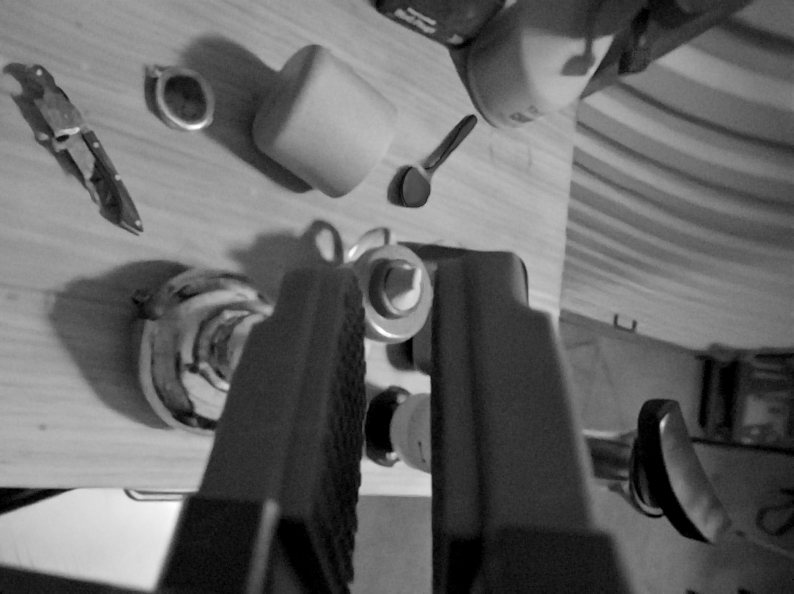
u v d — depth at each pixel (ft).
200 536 0.165
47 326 1.089
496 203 1.722
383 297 1.140
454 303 0.212
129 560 1.710
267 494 0.173
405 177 1.493
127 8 1.143
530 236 1.809
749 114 2.534
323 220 1.403
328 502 0.197
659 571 8.083
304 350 0.214
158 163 1.188
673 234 3.775
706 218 3.510
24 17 1.048
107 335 1.146
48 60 1.071
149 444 1.197
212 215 1.253
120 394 1.163
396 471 1.552
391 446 1.457
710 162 2.866
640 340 7.376
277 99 1.151
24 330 1.069
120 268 1.155
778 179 3.095
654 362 7.887
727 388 8.373
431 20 1.479
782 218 3.616
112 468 1.160
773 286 4.895
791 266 4.409
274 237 1.335
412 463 1.350
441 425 0.187
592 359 7.096
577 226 3.876
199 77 1.198
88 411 1.132
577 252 4.371
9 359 1.057
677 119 2.565
